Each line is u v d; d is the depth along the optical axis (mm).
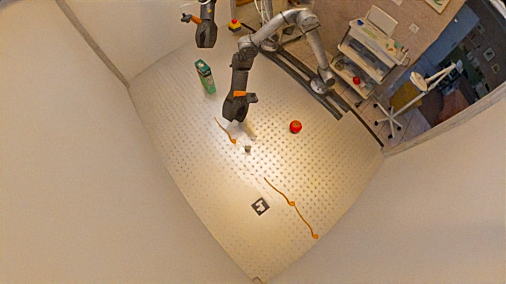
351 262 348
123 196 280
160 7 609
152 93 822
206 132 749
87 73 371
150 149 649
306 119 771
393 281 188
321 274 399
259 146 730
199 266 350
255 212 651
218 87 823
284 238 619
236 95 584
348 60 1547
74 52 305
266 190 676
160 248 276
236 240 628
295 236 621
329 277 360
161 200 441
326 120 771
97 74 461
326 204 657
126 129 512
